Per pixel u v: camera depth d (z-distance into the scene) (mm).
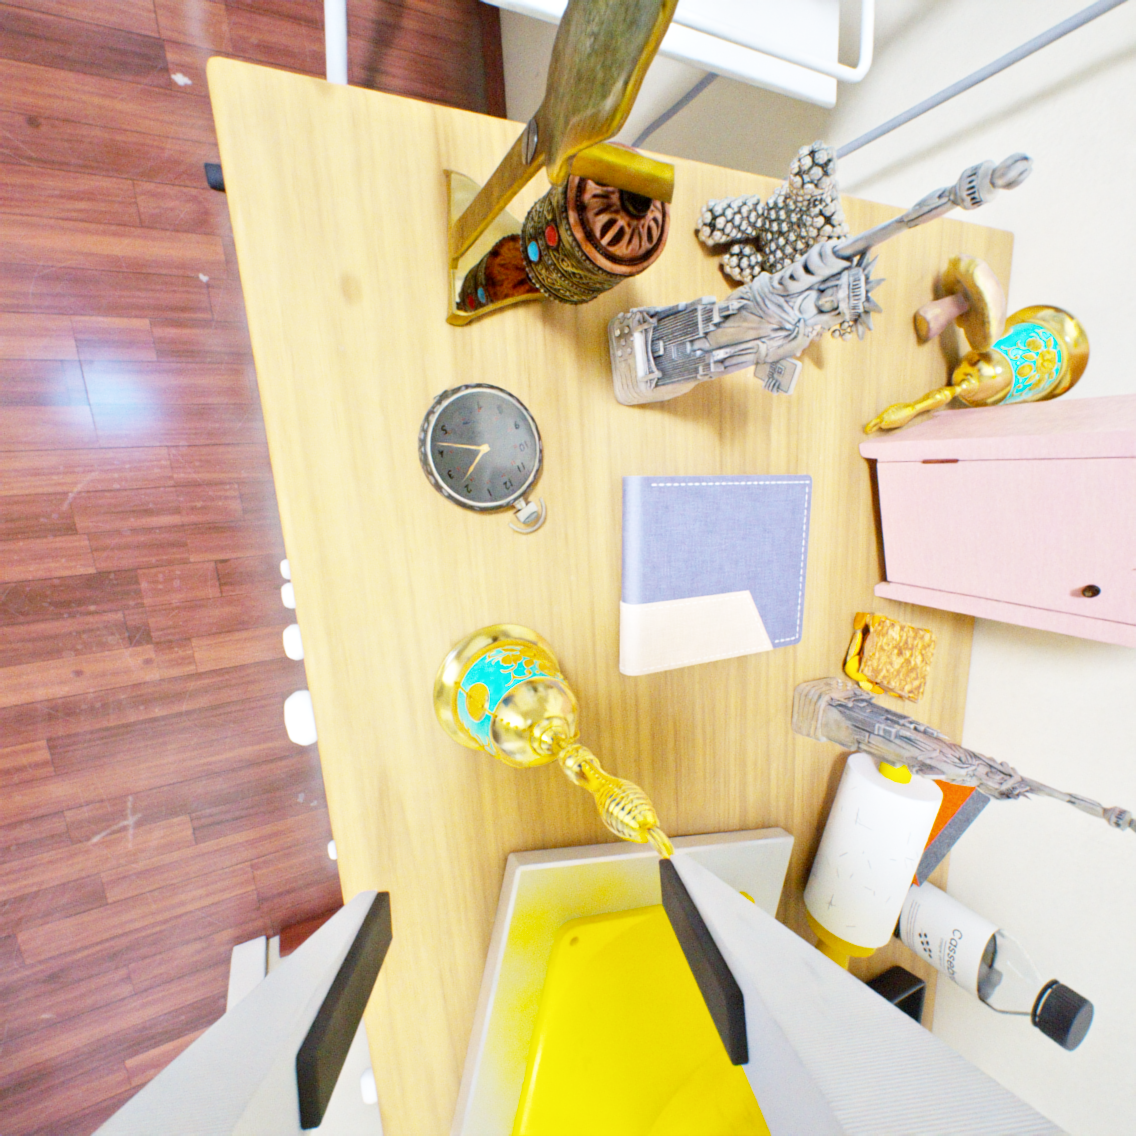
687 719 312
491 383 232
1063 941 408
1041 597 280
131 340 873
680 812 321
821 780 374
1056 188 350
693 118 609
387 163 202
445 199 212
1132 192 321
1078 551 259
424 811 251
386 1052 263
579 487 258
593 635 275
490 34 982
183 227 878
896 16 416
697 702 313
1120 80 319
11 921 930
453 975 272
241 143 183
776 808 358
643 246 178
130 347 874
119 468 893
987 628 422
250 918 1100
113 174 832
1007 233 364
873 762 358
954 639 416
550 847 285
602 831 298
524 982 274
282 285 194
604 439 259
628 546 263
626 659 273
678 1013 247
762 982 59
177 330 896
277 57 894
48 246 814
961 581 312
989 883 448
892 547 341
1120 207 326
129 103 827
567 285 196
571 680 274
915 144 418
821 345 309
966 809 413
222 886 1067
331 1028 62
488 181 171
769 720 341
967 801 412
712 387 281
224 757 1031
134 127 834
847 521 342
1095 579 257
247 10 868
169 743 988
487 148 216
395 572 227
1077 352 327
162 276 877
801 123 497
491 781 263
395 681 235
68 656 904
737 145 562
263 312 193
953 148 396
